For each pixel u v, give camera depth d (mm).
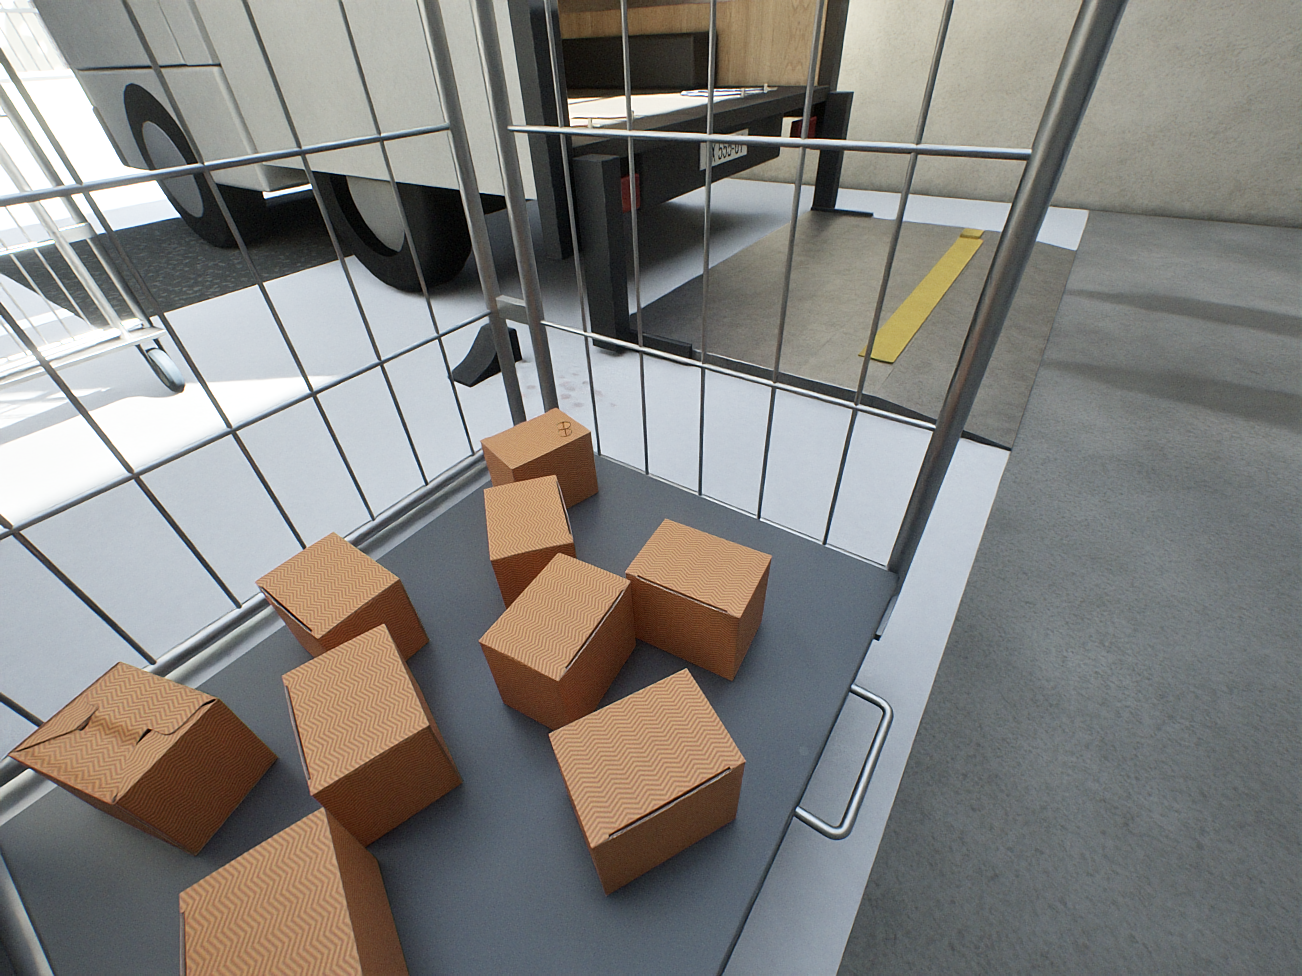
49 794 503
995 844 624
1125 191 2512
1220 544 958
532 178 1403
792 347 1512
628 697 440
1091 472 1121
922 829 639
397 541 812
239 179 2215
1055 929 564
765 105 1986
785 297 573
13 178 1208
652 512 766
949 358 1455
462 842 459
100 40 2242
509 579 586
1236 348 1500
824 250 2151
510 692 525
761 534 725
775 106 2047
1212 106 2236
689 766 397
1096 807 649
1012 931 565
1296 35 2035
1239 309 1691
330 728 429
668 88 2551
